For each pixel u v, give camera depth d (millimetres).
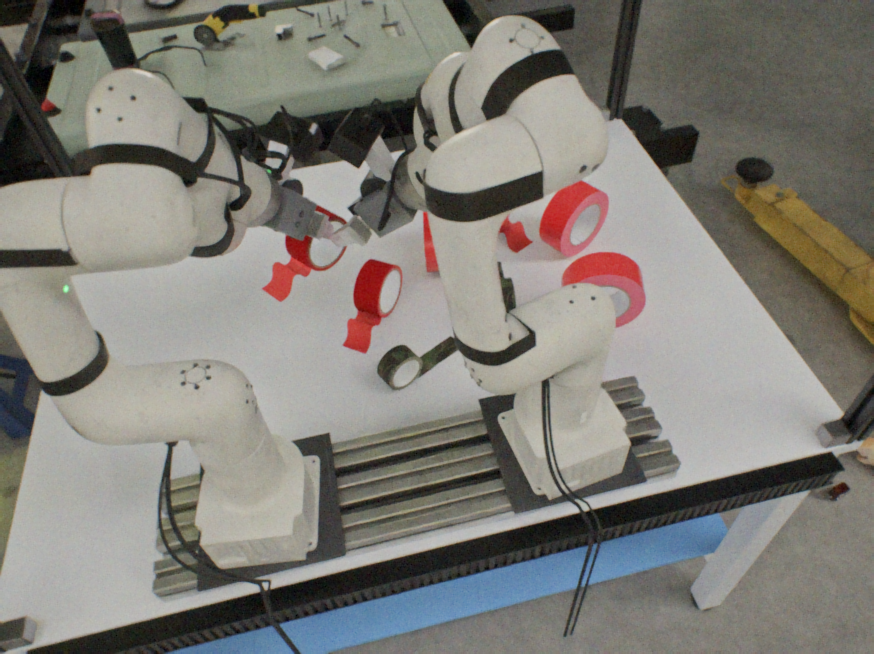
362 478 876
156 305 1162
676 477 898
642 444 924
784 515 1110
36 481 943
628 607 1485
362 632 1255
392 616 1272
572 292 686
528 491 845
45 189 521
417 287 1160
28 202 515
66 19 2533
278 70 2026
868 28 3166
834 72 2923
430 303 1133
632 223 1243
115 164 515
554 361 665
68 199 515
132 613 815
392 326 1103
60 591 837
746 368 1011
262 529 750
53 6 2425
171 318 1140
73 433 994
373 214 872
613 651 1427
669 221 1241
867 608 1460
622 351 1044
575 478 814
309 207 890
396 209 855
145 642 795
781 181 2446
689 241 1203
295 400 1013
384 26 2168
